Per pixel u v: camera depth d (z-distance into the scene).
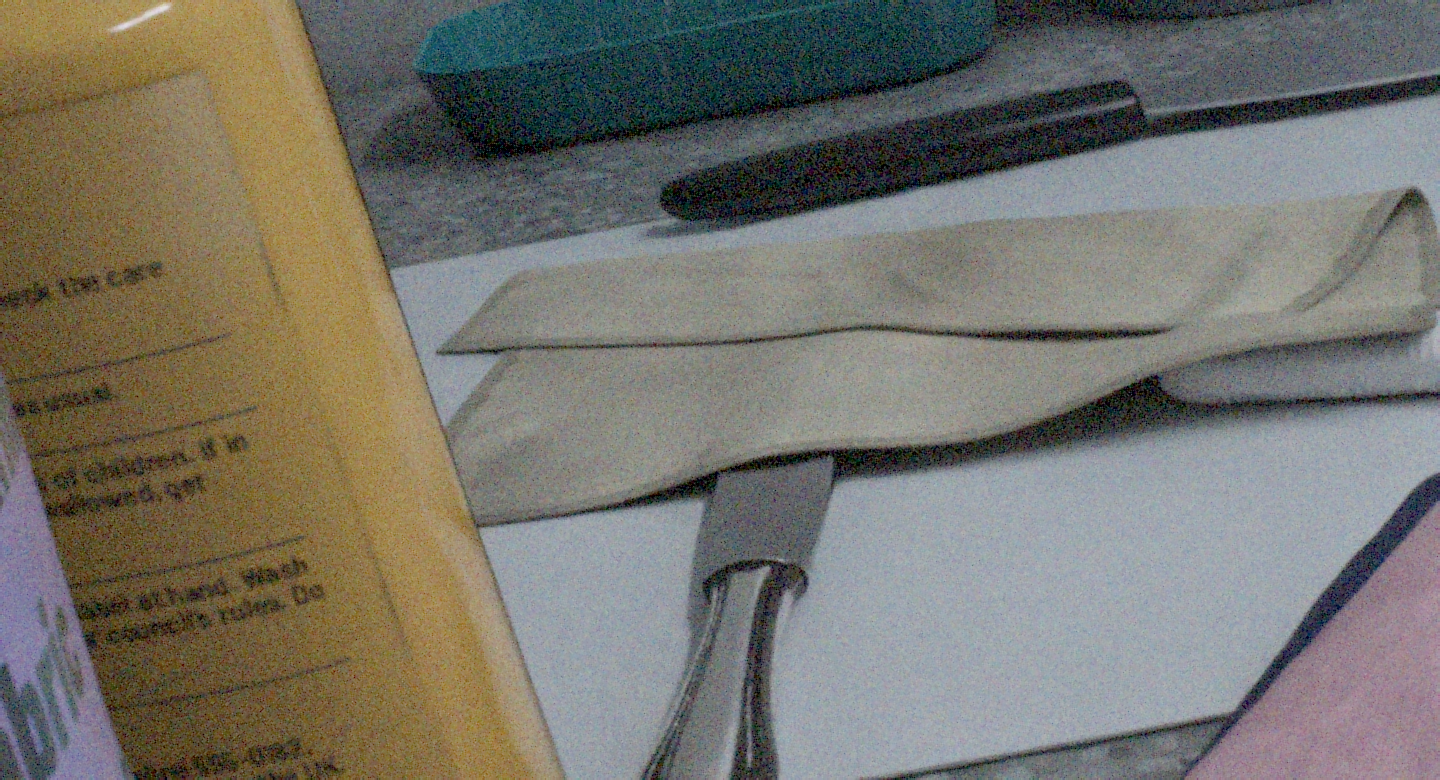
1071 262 0.638
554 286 0.691
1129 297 0.616
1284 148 0.721
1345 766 0.342
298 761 0.300
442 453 0.319
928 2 0.867
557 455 0.587
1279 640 0.436
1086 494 0.513
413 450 0.309
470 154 0.901
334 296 0.299
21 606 0.188
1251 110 0.771
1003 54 0.899
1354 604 0.382
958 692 0.441
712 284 0.672
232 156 0.288
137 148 0.282
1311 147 0.717
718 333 0.647
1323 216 0.629
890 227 0.717
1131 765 0.408
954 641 0.460
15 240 0.282
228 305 0.288
